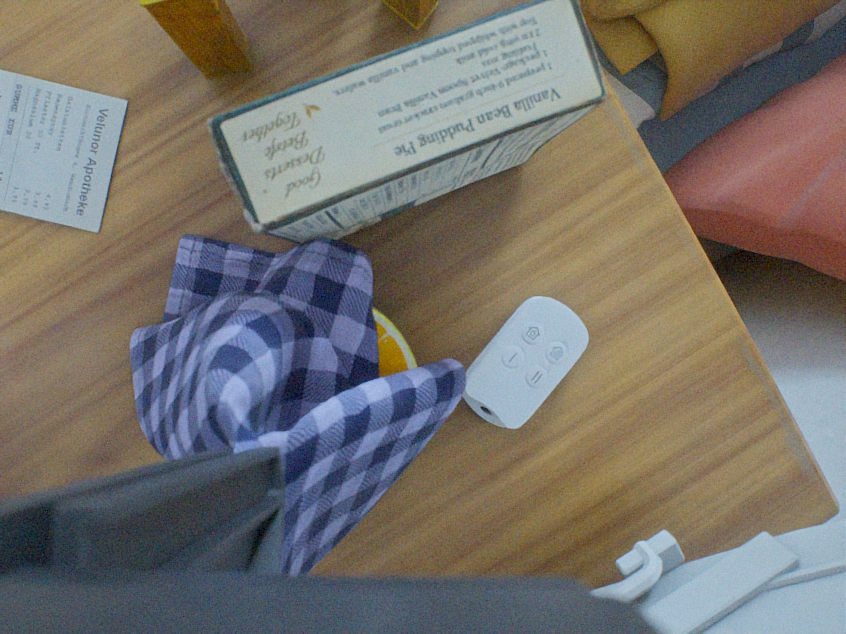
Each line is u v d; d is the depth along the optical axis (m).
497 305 0.246
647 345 0.252
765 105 0.595
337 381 0.186
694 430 0.255
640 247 0.249
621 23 0.487
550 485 0.253
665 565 0.207
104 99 0.230
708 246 0.641
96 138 0.230
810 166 0.446
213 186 0.236
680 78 0.501
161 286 0.237
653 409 0.254
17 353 0.235
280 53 0.234
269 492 0.117
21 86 0.226
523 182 0.244
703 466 0.257
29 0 0.226
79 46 0.229
